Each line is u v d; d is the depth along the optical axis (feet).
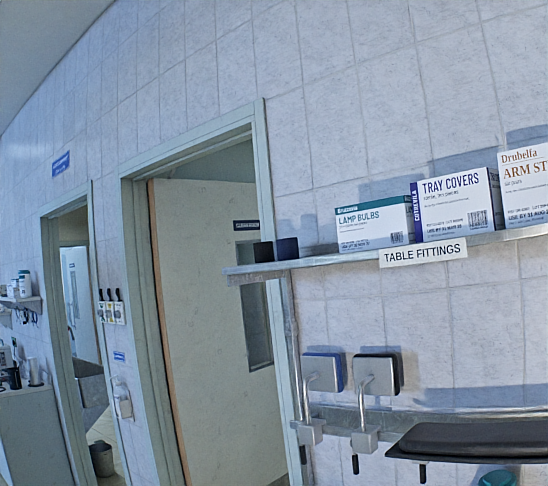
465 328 3.753
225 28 5.611
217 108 5.660
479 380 3.651
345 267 4.508
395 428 4.075
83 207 20.529
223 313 8.293
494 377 3.568
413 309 4.062
